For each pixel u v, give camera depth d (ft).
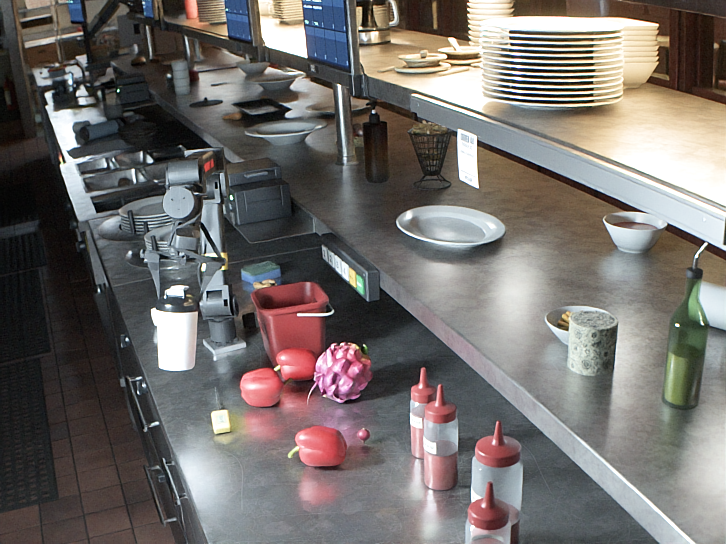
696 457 3.945
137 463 11.982
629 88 5.800
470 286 5.818
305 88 13.202
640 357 4.794
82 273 18.679
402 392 6.310
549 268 5.987
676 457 3.960
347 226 7.097
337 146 9.558
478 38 7.257
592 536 4.784
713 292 4.909
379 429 5.922
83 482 11.734
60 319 16.614
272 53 9.090
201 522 5.265
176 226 5.868
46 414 13.433
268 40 9.778
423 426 5.441
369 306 7.638
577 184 15.588
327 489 5.407
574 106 5.038
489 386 6.267
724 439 4.046
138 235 10.020
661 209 3.767
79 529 10.862
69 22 41.914
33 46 35.282
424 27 19.800
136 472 11.797
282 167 8.960
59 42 40.388
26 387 14.278
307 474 5.564
